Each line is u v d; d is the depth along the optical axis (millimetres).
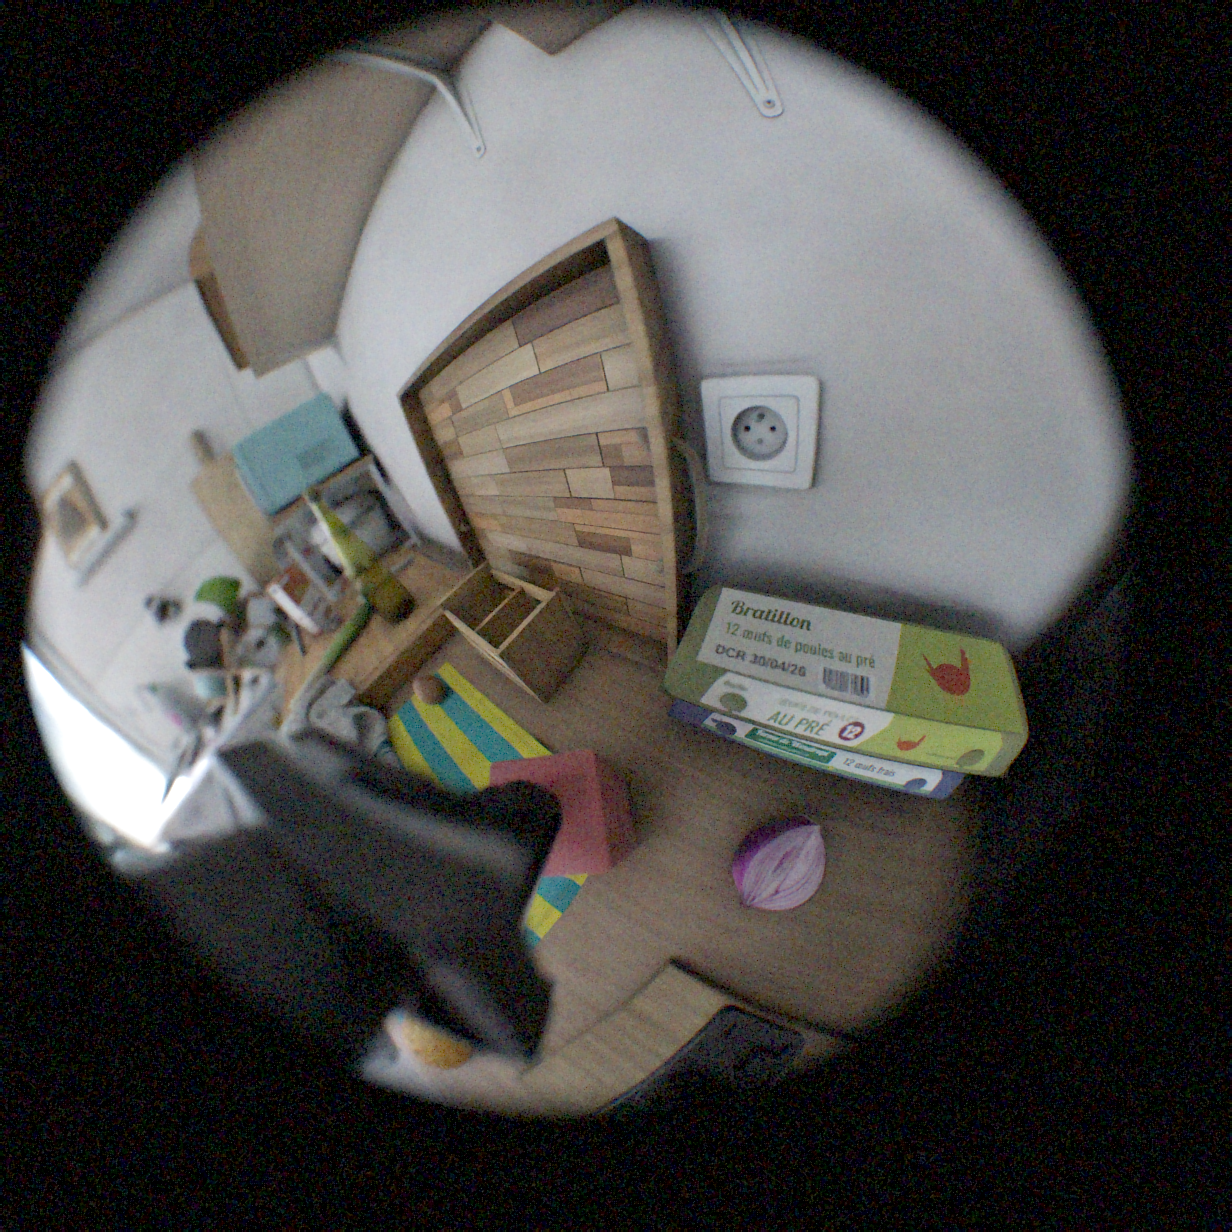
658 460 163
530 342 195
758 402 137
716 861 130
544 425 243
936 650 87
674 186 71
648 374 134
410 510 810
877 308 61
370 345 347
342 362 462
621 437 205
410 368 329
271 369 332
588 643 369
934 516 95
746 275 94
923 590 121
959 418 57
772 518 188
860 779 112
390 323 281
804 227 55
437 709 337
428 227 147
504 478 330
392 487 793
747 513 200
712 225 81
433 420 358
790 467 149
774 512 184
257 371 296
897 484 108
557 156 73
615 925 105
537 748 257
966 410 52
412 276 204
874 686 99
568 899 131
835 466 133
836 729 106
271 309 186
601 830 106
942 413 65
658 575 265
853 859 78
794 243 65
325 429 553
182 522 452
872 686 100
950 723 56
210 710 481
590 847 99
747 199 59
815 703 114
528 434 262
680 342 147
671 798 189
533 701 318
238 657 662
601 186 85
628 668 320
